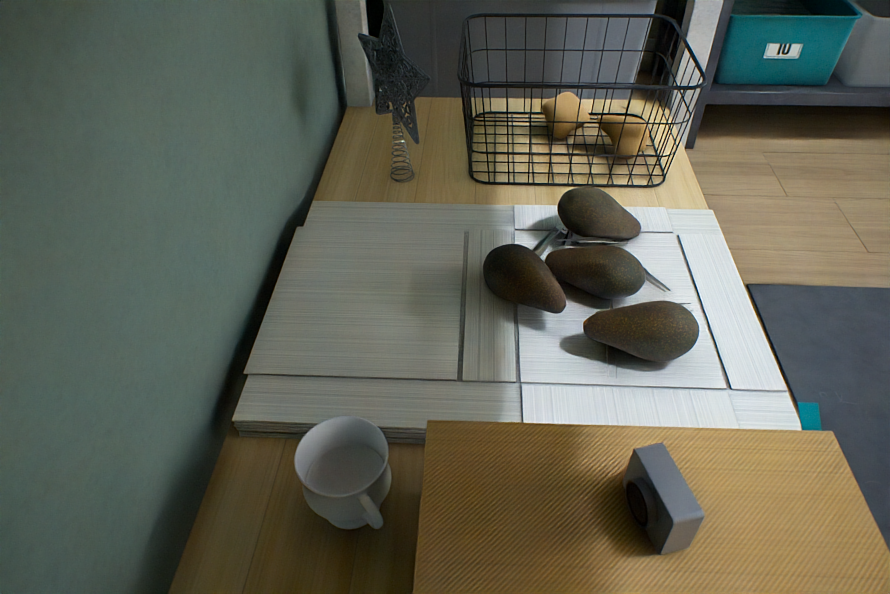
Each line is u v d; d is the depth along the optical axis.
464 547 0.460
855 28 1.443
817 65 1.369
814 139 1.512
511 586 0.439
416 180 1.012
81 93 0.438
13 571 0.388
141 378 0.528
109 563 0.490
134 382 0.517
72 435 0.440
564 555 0.454
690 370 0.680
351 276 0.800
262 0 0.781
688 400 0.651
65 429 0.432
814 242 1.232
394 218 0.893
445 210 0.905
